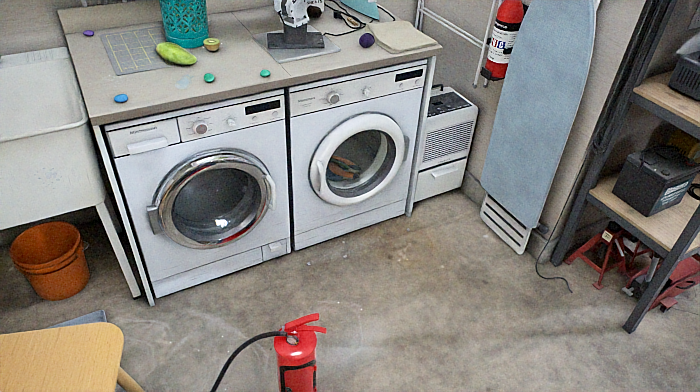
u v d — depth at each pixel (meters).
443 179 2.655
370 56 1.926
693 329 2.171
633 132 2.144
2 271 2.235
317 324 2.101
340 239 2.482
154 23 2.065
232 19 2.134
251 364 1.949
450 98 2.515
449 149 2.539
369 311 2.164
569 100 1.860
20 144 1.537
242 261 2.260
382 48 1.985
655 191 1.929
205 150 1.846
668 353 2.074
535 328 2.137
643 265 2.444
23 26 1.906
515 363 2.006
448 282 2.306
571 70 1.814
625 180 2.030
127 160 1.715
